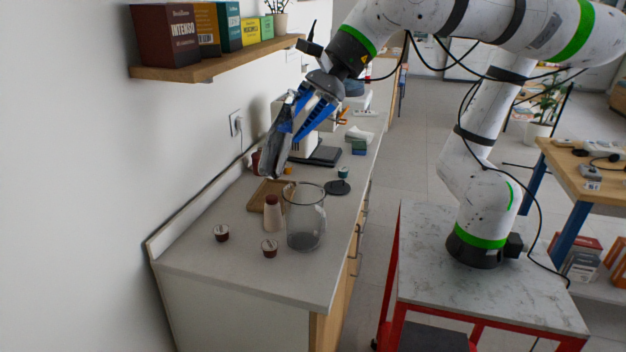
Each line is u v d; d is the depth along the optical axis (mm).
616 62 5706
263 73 1426
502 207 816
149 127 833
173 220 948
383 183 3057
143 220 864
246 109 1326
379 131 1739
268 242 907
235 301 867
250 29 1044
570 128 4395
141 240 868
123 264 820
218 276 844
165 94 870
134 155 800
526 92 4195
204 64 772
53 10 571
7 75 520
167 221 959
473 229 876
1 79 513
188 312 960
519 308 794
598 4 640
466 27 621
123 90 739
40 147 586
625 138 4114
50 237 629
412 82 6519
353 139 1591
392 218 2586
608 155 1619
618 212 1379
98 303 764
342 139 1638
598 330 1740
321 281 835
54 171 617
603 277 1771
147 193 863
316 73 765
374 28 695
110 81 703
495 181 827
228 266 876
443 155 1015
